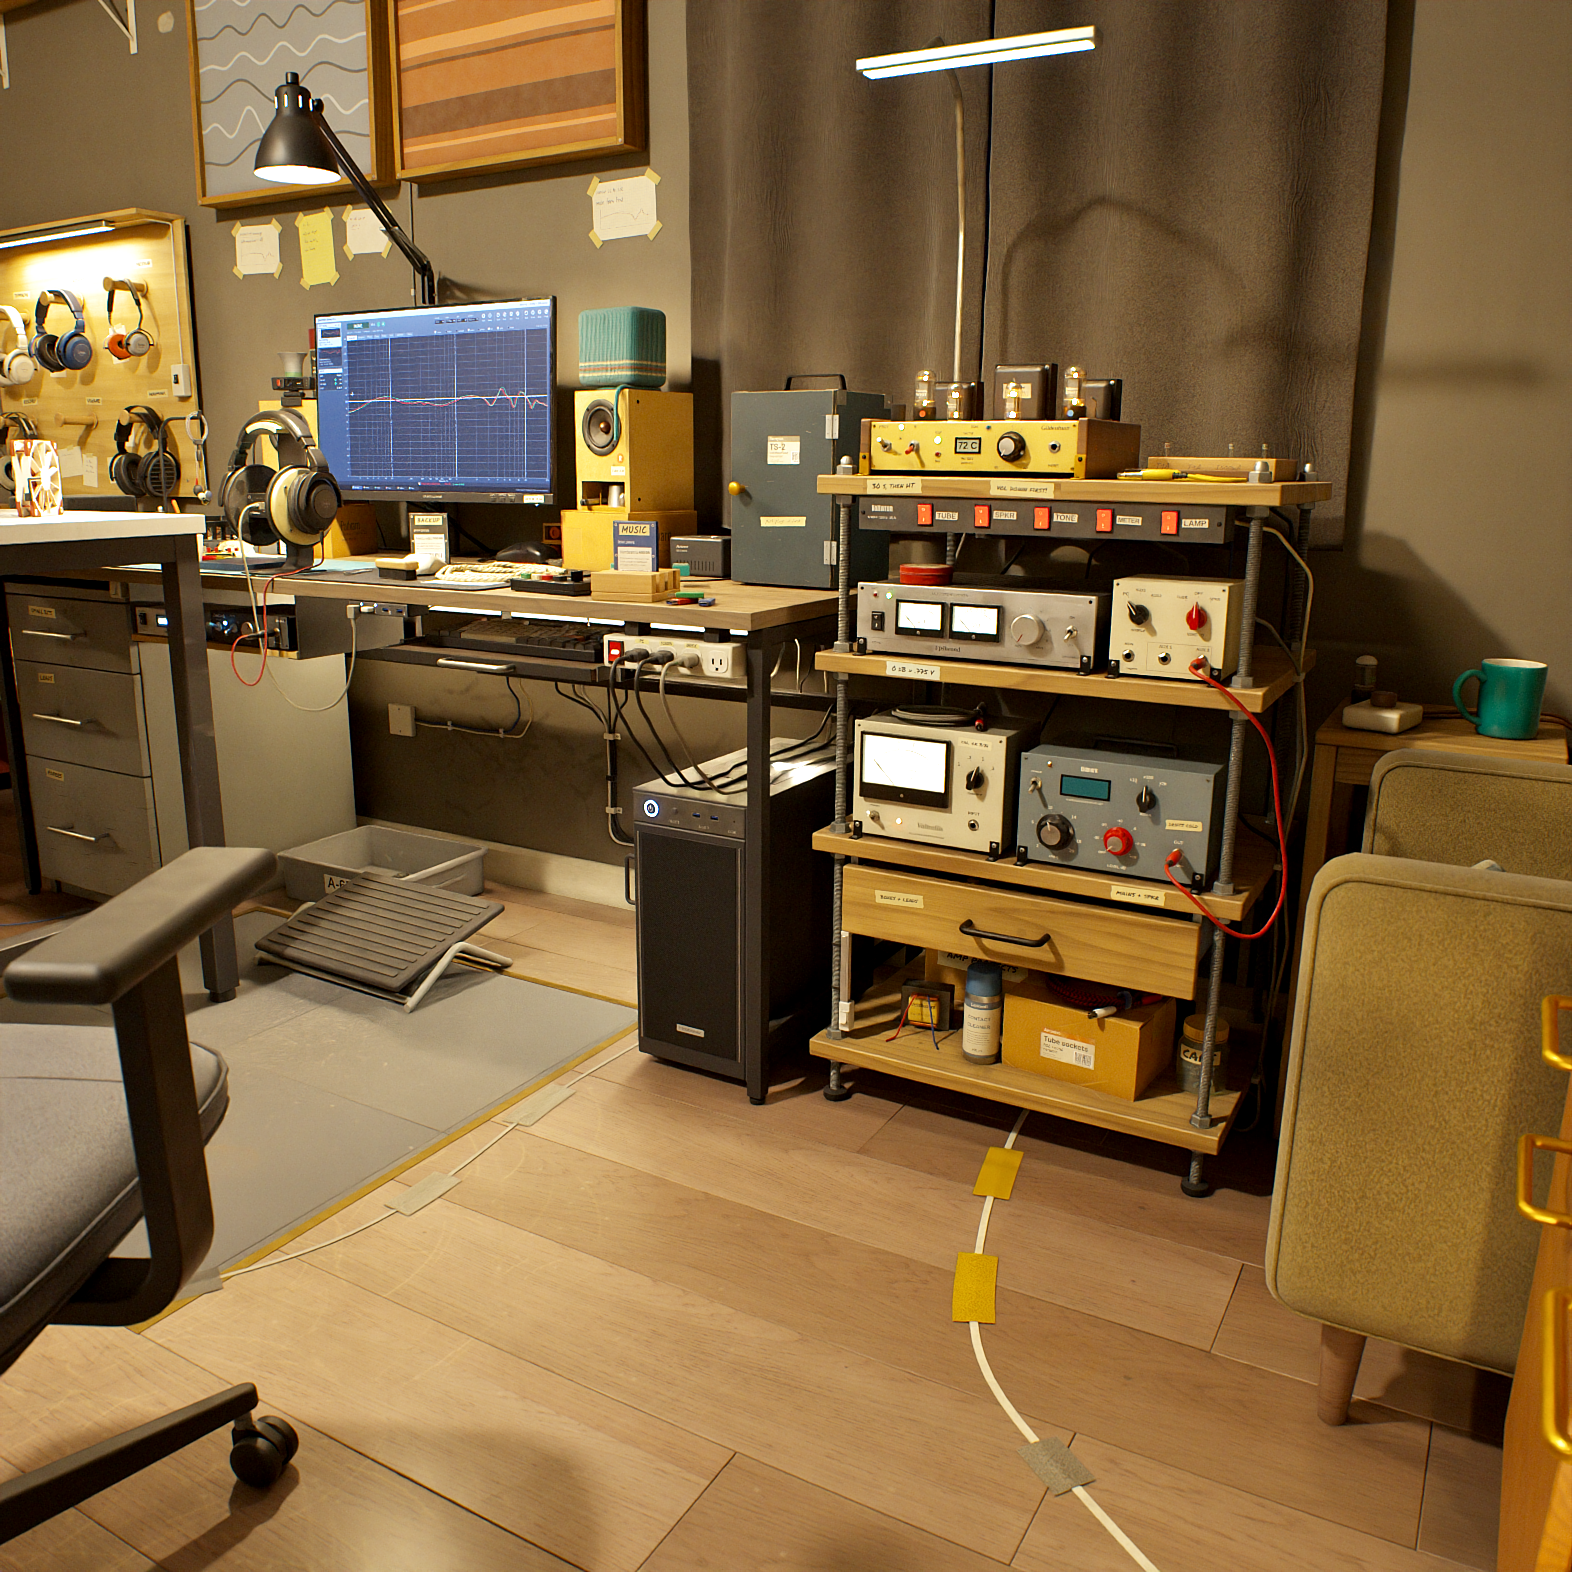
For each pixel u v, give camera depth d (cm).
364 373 252.0
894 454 171.2
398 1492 119.7
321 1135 184.4
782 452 202.9
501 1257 156.6
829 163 217.9
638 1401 132.5
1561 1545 73.1
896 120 214.4
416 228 272.1
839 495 175.6
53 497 211.1
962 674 170.5
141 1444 111.2
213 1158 177.6
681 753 265.6
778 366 230.6
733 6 219.4
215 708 269.9
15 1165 86.2
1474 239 179.7
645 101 239.6
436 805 303.4
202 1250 87.4
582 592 193.7
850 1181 174.4
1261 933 155.0
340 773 301.8
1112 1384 135.4
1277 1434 128.0
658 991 202.9
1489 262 179.4
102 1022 220.2
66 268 327.0
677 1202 169.0
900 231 218.5
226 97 283.4
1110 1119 172.8
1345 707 172.3
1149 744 170.6
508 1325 144.0
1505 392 181.8
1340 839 199.4
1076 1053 179.2
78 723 257.3
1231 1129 188.4
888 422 170.7
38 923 266.6
